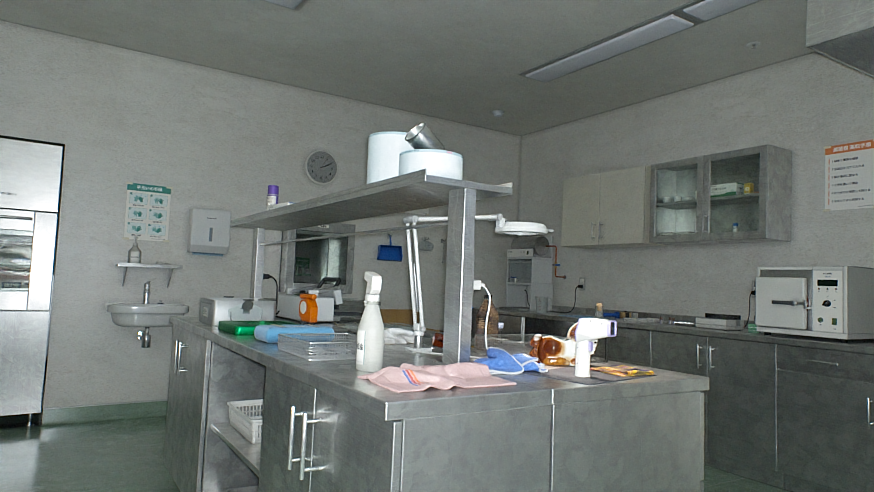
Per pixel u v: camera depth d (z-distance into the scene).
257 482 2.543
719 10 3.439
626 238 4.862
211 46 4.354
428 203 1.999
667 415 1.543
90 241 4.323
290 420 1.461
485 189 1.678
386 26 3.878
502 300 6.330
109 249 4.385
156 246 4.551
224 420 2.477
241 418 2.286
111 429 4.094
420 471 1.145
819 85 4.006
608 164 5.470
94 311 4.324
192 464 2.524
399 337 2.161
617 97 5.108
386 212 2.310
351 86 5.100
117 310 4.057
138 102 4.516
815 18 2.496
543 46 4.095
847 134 3.845
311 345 2.002
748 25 3.676
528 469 1.289
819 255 3.931
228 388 2.489
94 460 3.421
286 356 1.698
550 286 5.852
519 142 6.520
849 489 3.104
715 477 3.576
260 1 3.610
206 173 4.760
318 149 5.270
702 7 3.410
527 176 6.403
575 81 4.755
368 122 5.541
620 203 4.938
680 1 3.403
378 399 1.139
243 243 4.898
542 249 5.823
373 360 1.463
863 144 3.766
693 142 4.755
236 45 4.312
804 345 3.302
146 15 3.887
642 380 1.525
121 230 4.429
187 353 2.780
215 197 4.791
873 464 3.024
